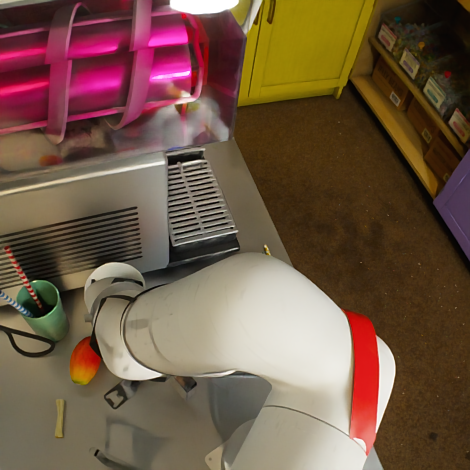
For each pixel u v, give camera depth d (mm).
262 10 1843
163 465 692
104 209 662
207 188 951
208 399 758
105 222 687
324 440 280
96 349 517
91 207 648
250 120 2292
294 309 293
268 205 2015
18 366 745
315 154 2216
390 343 1727
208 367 335
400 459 1492
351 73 2405
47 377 742
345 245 1948
